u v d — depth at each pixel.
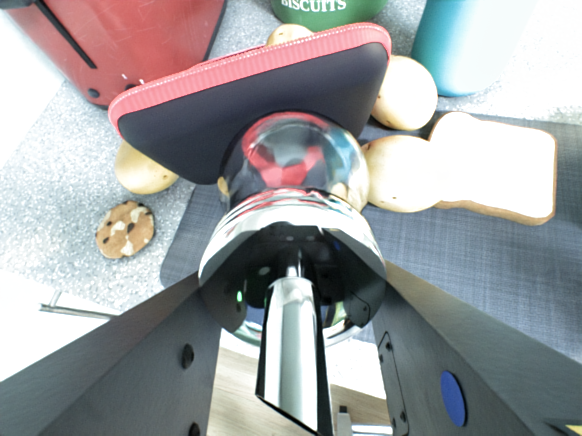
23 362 0.473
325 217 0.071
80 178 0.351
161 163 0.197
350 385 0.228
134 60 0.306
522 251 0.248
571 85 0.310
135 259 0.297
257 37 0.411
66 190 0.347
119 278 0.291
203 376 0.084
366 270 0.077
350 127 0.220
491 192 0.259
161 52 0.315
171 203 0.318
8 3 0.230
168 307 0.069
